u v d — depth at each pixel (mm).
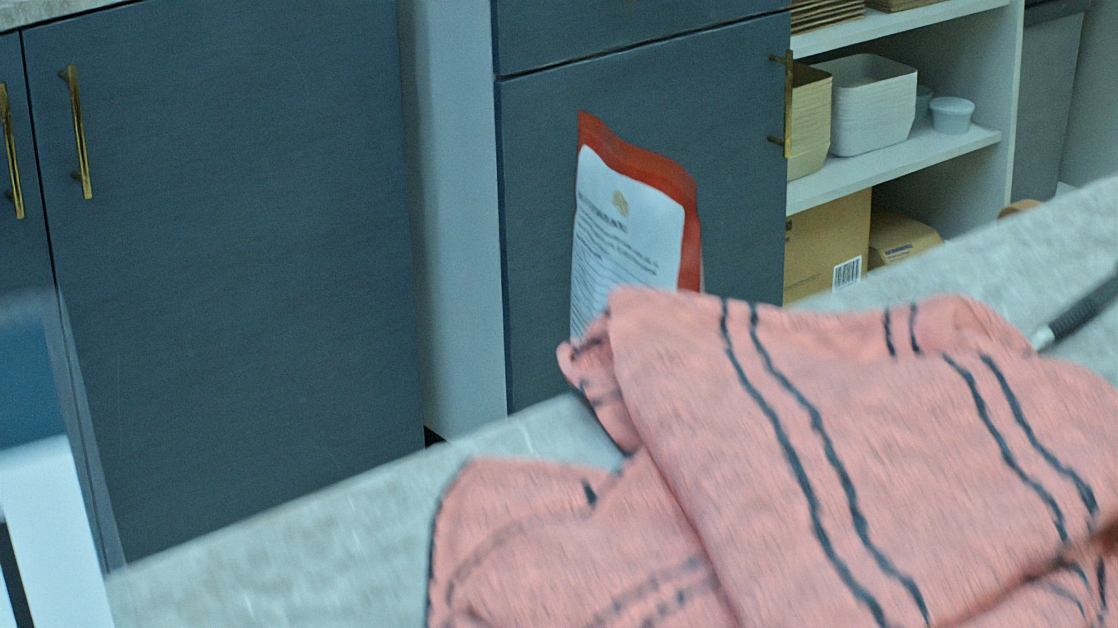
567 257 2305
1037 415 455
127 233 2021
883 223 3029
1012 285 634
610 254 1044
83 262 1994
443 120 2257
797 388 482
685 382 499
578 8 2164
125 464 2133
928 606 361
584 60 2207
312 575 468
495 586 426
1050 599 388
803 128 2672
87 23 1887
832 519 410
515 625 415
